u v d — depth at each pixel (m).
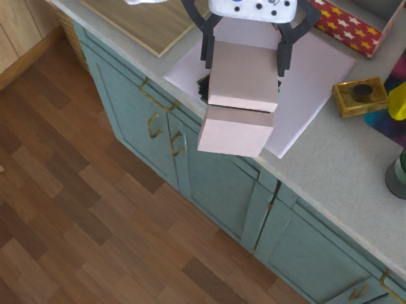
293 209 1.068
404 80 0.992
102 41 1.179
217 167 1.253
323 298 1.442
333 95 0.962
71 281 1.712
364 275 1.046
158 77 1.004
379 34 0.937
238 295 1.687
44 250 1.760
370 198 0.887
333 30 1.019
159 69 1.012
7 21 1.843
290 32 0.548
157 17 1.054
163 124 1.294
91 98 2.032
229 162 1.144
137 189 1.859
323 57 1.021
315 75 1.002
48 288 1.700
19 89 2.060
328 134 0.944
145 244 1.769
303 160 0.921
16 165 1.907
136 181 1.873
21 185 1.871
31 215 1.818
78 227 1.798
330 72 1.005
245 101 0.544
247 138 0.580
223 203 1.459
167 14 1.057
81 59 1.993
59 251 1.759
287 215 1.123
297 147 0.933
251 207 1.273
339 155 0.925
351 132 0.945
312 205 0.910
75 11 1.085
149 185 1.866
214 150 0.613
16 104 2.028
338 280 1.218
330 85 0.991
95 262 1.741
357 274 1.090
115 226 1.799
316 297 1.490
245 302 1.677
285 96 0.980
